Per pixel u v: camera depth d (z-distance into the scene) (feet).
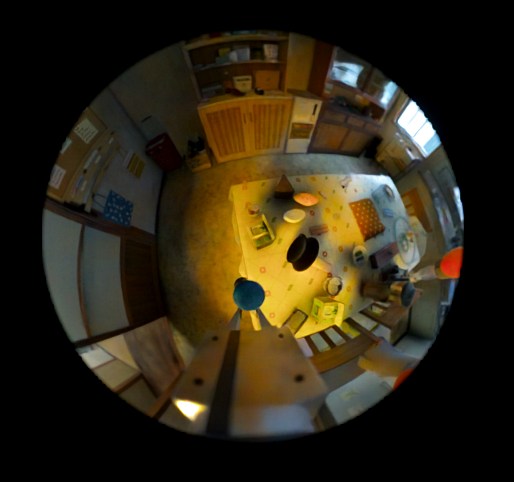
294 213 1.614
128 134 2.153
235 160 4.907
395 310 0.959
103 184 1.682
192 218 4.289
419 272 0.848
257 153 4.786
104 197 1.777
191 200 4.492
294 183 1.832
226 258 3.878
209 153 4.839
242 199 1.793
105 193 1.798
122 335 2.968
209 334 0.299
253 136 3.742
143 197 3.510
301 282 1.468
